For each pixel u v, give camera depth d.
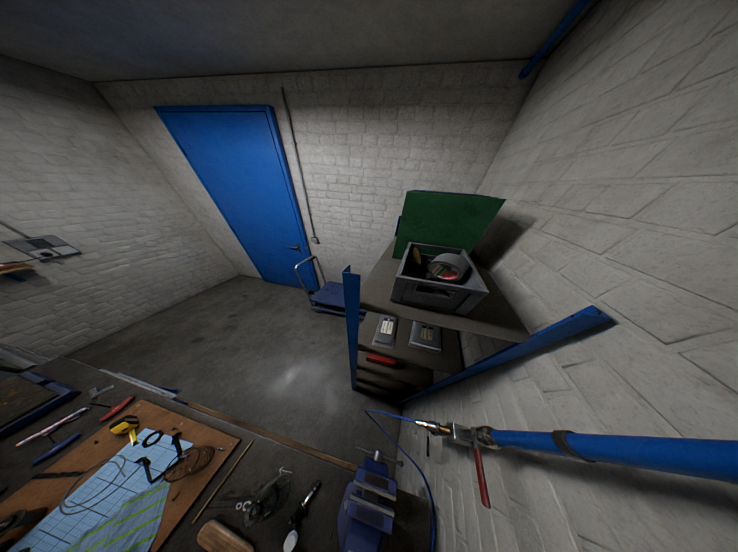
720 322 0.170
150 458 0.545
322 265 2.176
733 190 0.186
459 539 0.402
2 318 1.223
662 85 0.282
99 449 0.557
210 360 1.564
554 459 0.269
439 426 0.445
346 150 1.183
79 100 1.249
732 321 0.165
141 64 1.000
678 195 0.225
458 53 0.750
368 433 1.180
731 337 0.164
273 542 0.442
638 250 0.248
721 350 0.165
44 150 1.188
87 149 1.332
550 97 0.614
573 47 0.570
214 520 0.440
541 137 0.593
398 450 1.096
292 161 1.328
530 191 0.554
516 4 0.538
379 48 0.754
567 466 0.250
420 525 0.477
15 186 1.138
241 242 2.177
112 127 1.403
